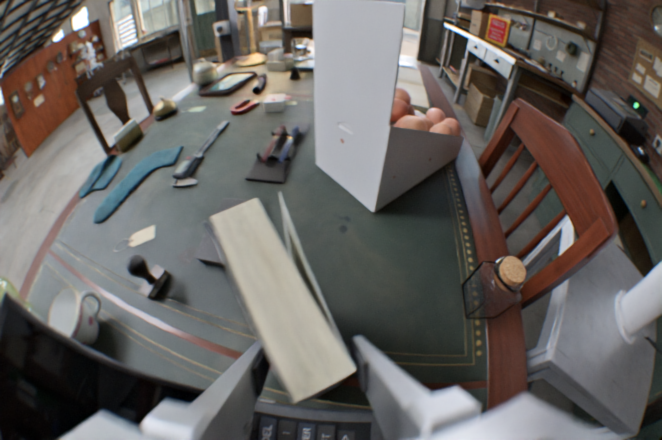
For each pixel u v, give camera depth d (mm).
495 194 1537
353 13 211
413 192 410
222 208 362
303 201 393
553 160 317
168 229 353
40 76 2087
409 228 360
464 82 2571
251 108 618
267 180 418
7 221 1273
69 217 365
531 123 378
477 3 2310
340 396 215
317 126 388
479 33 1818
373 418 187
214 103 667
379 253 332
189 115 625
